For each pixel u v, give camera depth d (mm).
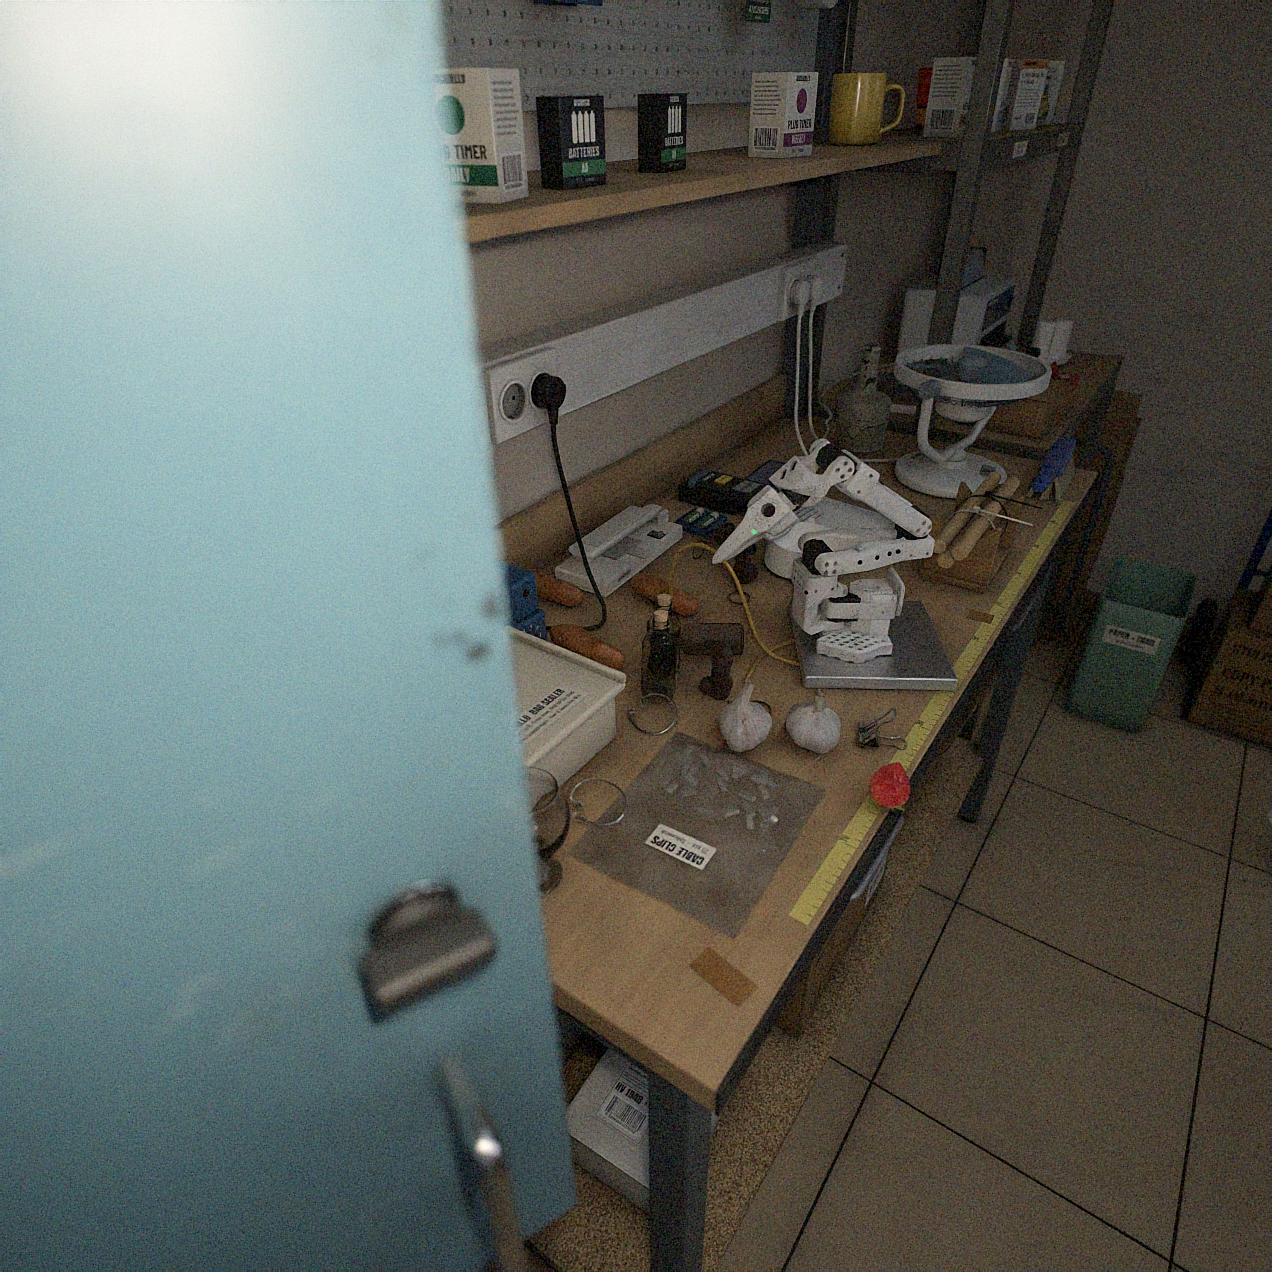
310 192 158
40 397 151
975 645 1025
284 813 221
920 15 1751
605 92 1016
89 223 143
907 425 1687
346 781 226
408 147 163
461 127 676
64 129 136
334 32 149
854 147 1272
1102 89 2084
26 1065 216
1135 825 1920
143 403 160
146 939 217
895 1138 1356
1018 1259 1215
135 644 180
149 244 149
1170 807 1967
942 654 980
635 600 1123
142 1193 259
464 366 189
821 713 849
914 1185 1298
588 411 1241
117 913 209
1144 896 1753
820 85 1403
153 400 161
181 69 140
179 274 154
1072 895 1757
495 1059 324
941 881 1792
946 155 1417
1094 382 1913
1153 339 2261
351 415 181
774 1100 1213
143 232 148
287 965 246
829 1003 1340
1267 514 2293
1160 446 2367
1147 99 2043
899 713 916
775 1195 1288
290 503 184
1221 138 1998
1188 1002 1551
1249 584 2222
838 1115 1387
